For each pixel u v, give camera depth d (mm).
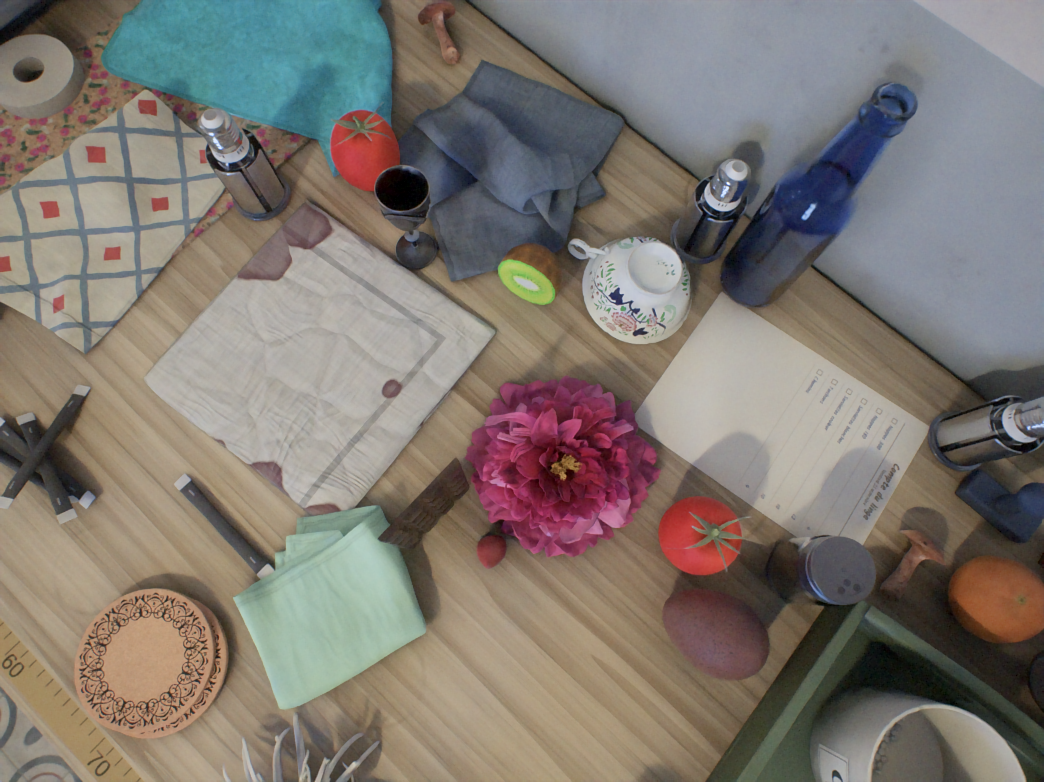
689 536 467
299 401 553
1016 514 530
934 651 460
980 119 405
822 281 598
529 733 496
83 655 490
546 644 512
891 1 390
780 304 591
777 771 486
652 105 600
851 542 458
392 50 652
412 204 545
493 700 501
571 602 521
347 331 570
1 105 622
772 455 555
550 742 495
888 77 425
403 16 662
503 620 516
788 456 555
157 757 486
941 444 550
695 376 571
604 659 511
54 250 570
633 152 628
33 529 525
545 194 583
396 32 657
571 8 580
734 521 471
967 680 450
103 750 486
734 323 585
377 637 490
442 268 592
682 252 597
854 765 426
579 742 495
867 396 570
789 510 543
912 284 542
